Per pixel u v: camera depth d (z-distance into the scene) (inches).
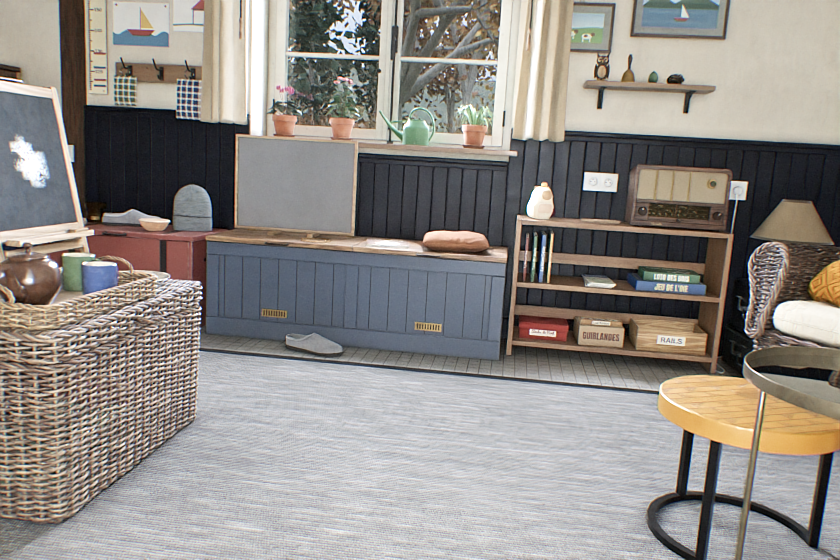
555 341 126.55
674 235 130.93
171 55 138.50
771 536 66.68
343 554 59.38
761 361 60.90
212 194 141.10
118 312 67.16
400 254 120.83
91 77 140.94
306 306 125.31
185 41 137.69
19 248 108.02
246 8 130.65
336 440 83.08
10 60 142.91
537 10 122.49
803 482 79.16
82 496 63.84
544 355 127.12
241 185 132.09
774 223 119.79
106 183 143.60
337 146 129.22
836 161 125.32
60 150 115.96
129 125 141.00
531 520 66.99
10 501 61.42
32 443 63.59
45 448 63.38
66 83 142.11
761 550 64.04
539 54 121.13
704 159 128.10
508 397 102.20
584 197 131.90
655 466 81.10
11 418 59.60
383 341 124.03
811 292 96.20
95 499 66.05
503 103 140.26
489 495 71.55
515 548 61.91
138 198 143.24
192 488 69.30
